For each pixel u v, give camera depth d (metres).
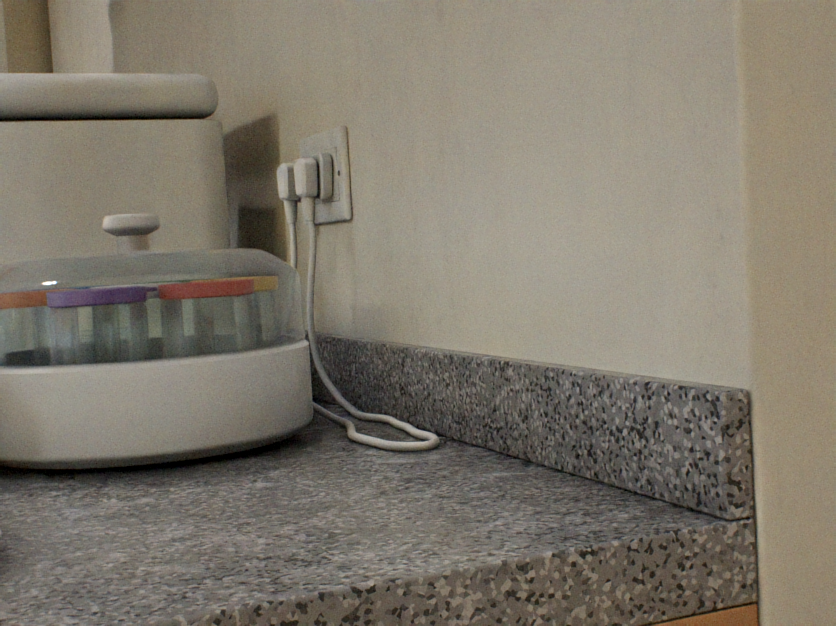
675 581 0.544
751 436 0.562
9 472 0.808
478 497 0.641
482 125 0.792
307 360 0.876
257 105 1.274
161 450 0.770
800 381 0.568
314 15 1.084
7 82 1.072
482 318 0.814
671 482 0.595
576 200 0.690
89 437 0.764
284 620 0.473
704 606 0.551
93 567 0.540
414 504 0.633
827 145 0.570
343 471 0.740
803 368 0.568
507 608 0.511
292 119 1.167
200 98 1.137
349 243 1.045
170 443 0.772
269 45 1.218
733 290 0.565
